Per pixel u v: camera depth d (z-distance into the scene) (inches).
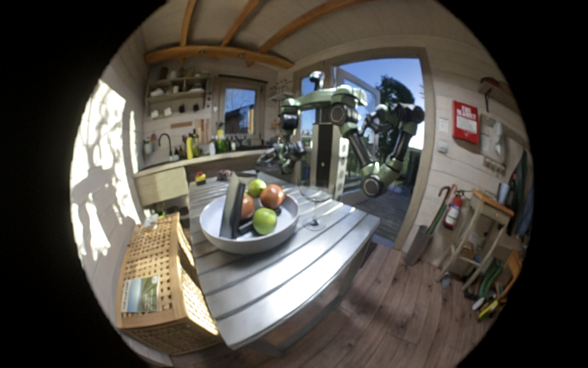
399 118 13.64
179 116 46.35
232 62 52.89
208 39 27.01
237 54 42.92
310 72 57.80
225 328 4.78
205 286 7.34
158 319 5.73
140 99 21.83
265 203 16.59
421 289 27.36
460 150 23.50
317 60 52.64
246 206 14.61
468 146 20.48
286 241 13.79
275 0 14.42
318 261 11.34
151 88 25.55
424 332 12.88
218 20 17.17
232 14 16.82
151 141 36.28
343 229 15.98
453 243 27.92
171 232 25.04
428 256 37.39
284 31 32.22
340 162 34.72
